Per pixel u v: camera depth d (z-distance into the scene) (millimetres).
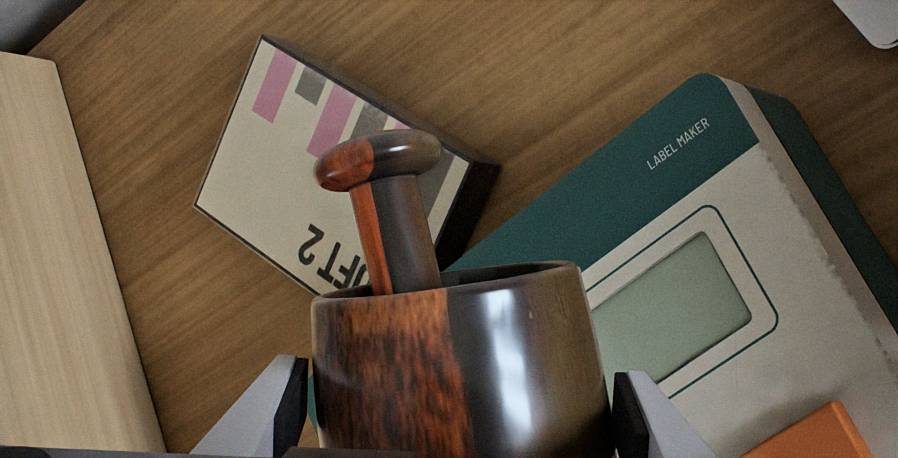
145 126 594
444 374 223
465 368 223
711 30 444
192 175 575
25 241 568
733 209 382
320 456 139
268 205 526
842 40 418
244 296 554
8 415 523
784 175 377
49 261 573
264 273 548
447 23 505
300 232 516
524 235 421
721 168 385
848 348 361
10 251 560
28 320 551
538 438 225
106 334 577
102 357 569
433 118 505
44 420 534
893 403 353
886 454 353
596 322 406
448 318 223
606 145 407
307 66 520
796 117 414
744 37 437
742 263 380
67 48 627
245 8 564
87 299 578
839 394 362
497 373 223
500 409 223
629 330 400
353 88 507
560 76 475
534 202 420
